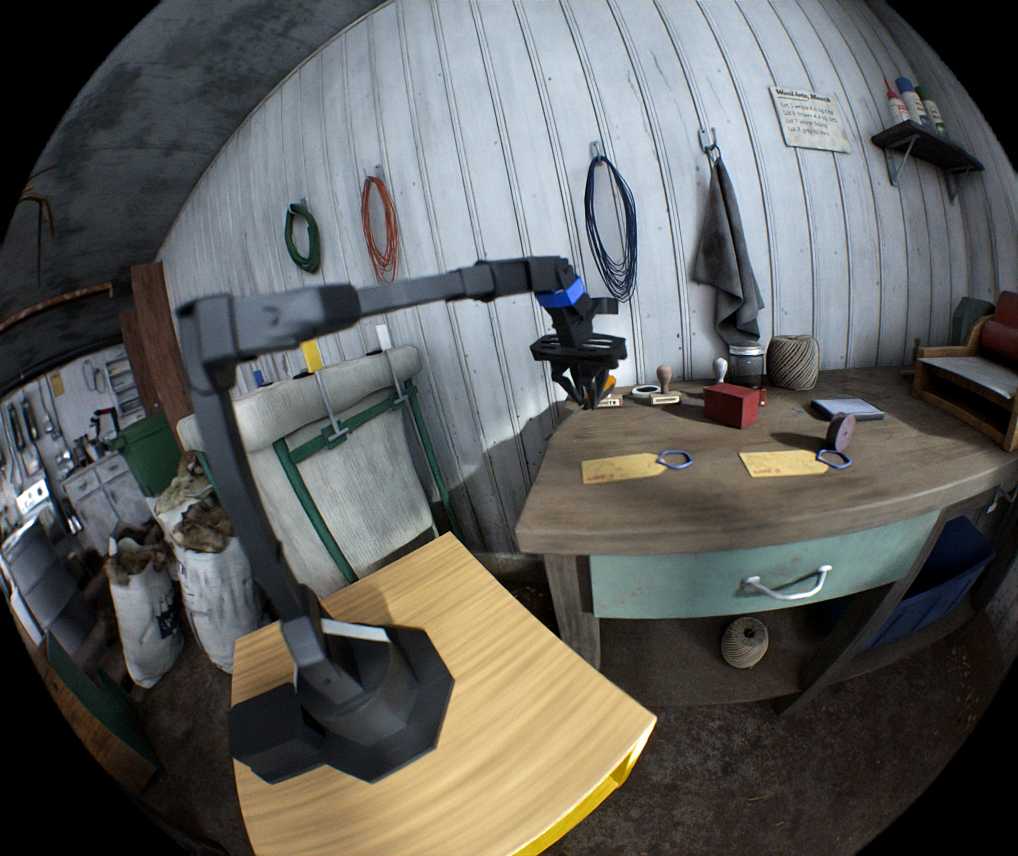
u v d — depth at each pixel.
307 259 0.788
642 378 0.714
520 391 0.820
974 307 0.187
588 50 0.429
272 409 0.362
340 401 0.487
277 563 0.182
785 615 0.557
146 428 1.286
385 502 0.634
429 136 0.605
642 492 0.315
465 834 0.119
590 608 0.365
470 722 0.233
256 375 0.756
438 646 0.331
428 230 0.710
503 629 0.348
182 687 0.524
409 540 0.684
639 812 0.326
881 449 0.242
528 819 0.133
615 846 0.257
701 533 0.244
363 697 0.203
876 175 0.328
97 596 0.761
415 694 0.257
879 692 0.293
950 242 0.270
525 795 0.156
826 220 0.439
